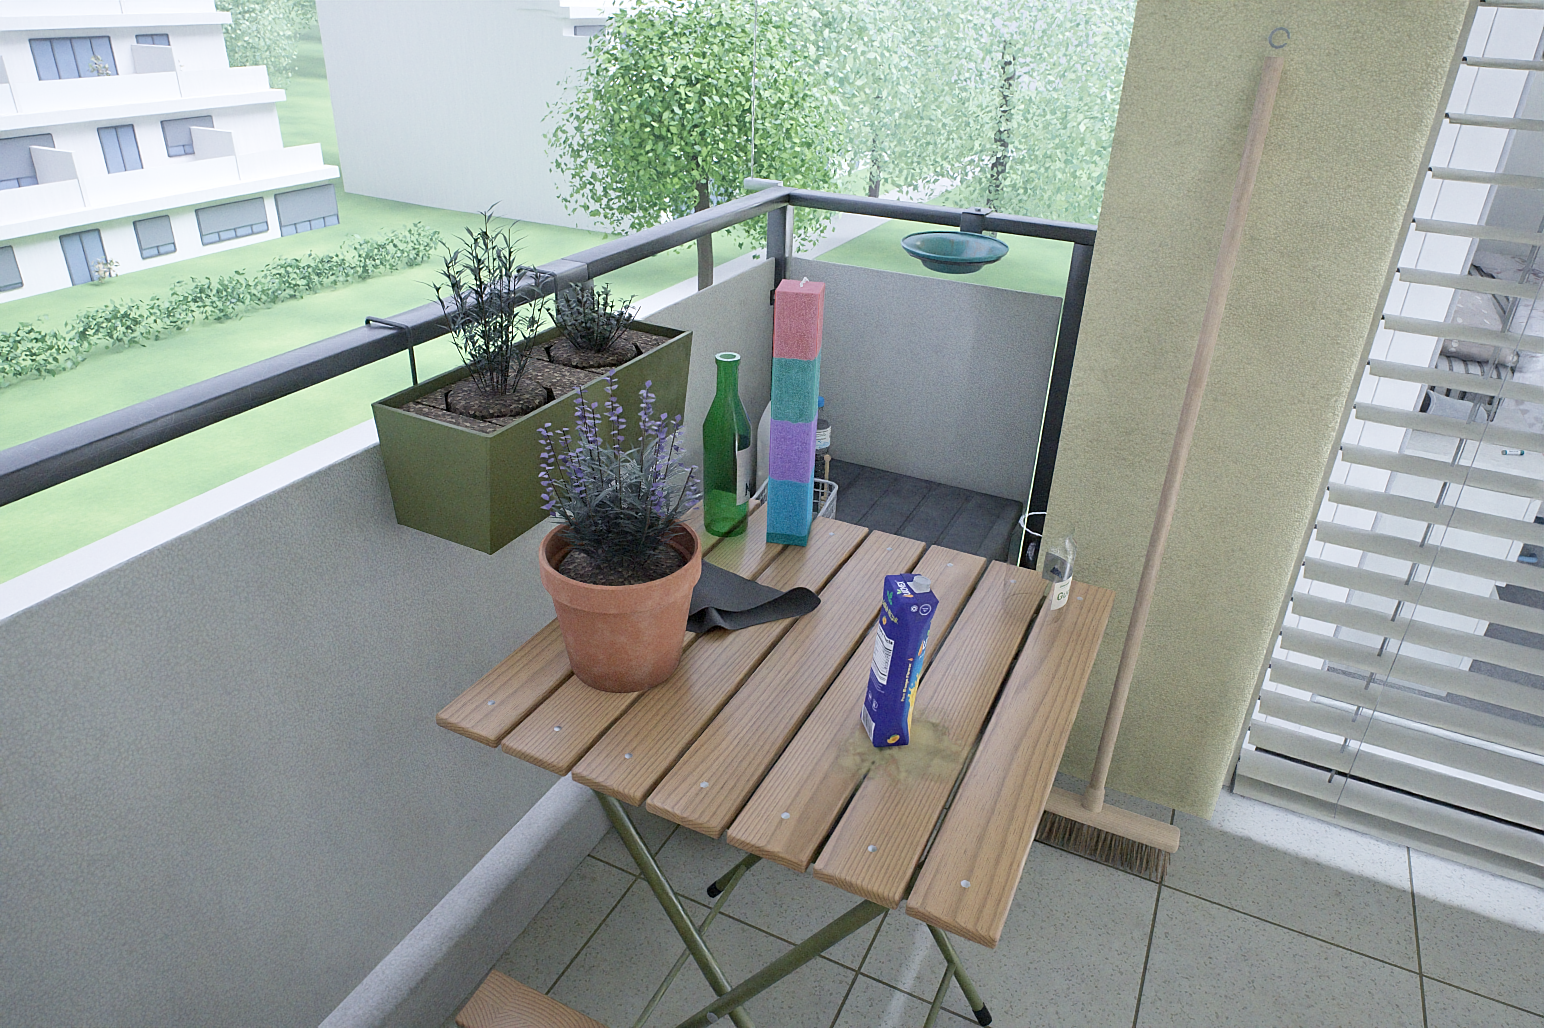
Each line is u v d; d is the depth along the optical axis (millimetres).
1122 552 1697
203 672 966
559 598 921
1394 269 1443
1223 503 1586
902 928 1603
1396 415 1517
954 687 1003
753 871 1698
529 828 1609
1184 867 1733
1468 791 1713
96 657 862
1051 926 1615
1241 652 1675
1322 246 1379
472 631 1337
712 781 874
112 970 947
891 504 1829
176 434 861
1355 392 1533
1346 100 1298
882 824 835
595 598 900
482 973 1491
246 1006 1117
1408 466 1529
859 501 1836
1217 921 1632
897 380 1935
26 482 756
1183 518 1625
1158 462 1606
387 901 1305
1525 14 1367
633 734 925
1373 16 1248
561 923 1590
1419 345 1592
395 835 1289
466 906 1469
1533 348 1385
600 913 1610
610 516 929
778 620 1099
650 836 1760
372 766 1219
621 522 895
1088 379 1602
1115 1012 1479
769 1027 1442
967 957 1558
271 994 1149
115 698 887
